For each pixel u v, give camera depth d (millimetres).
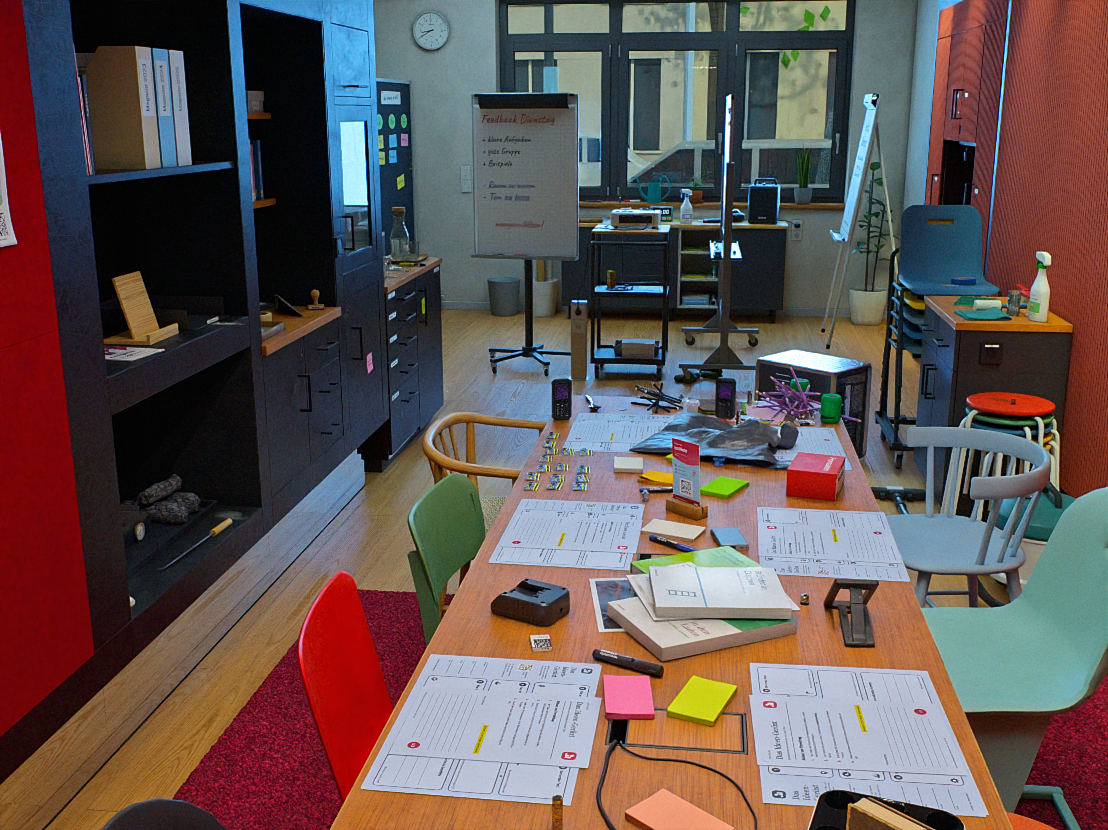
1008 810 2504
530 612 2152
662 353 7402
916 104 8985
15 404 2453
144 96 3039
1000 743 2467
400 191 9496
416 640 3757
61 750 2867
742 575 2250
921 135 8728
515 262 9990
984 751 2476
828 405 3526
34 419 2524
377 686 2247
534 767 1686
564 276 9517
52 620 2619
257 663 3643
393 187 9289
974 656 2693
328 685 2030
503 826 1549
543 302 9742
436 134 9804
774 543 2556
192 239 3655
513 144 7425
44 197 2545
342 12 4533
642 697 1868
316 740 3164
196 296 3678
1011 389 4646
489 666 1994
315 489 4692
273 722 3256
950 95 7106
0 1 2359
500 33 9725
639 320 9612
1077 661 2589
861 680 1942
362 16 4790
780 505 2808
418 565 2547
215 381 3765
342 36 4545
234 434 3803
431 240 10037
